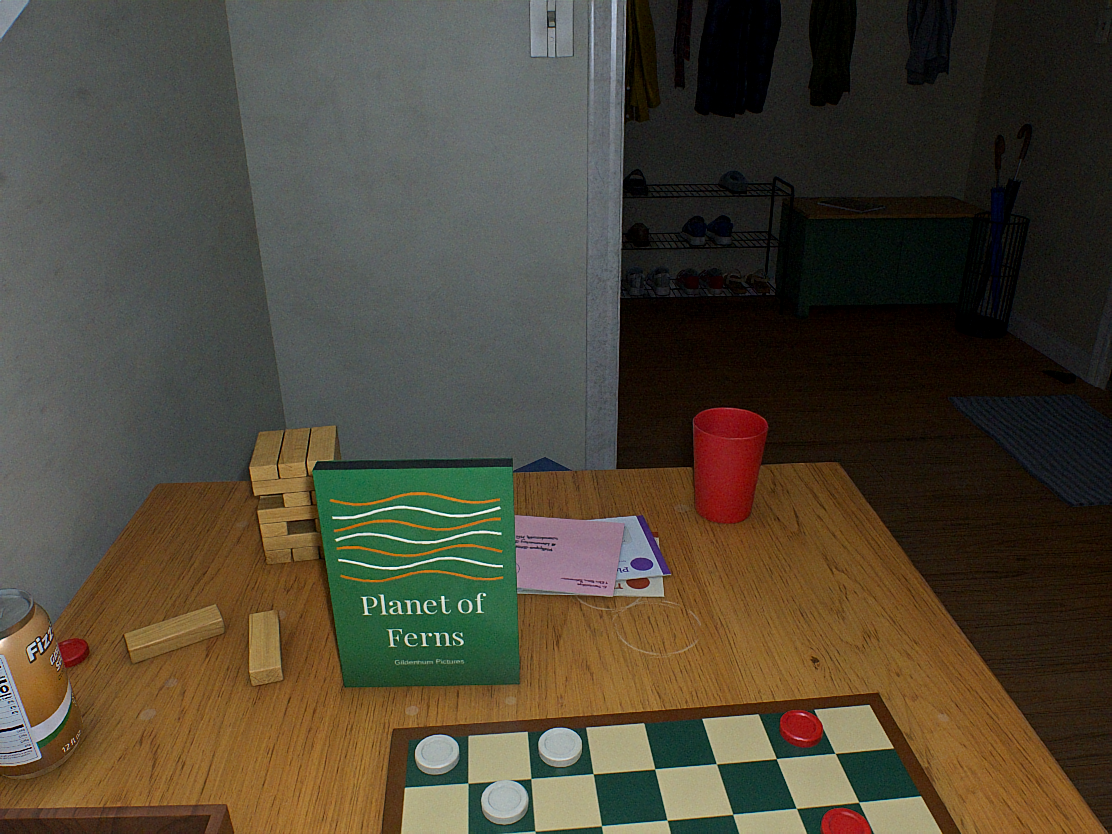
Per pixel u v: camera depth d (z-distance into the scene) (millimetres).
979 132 3778
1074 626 1836
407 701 646
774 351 3385
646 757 583
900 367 3223
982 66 3699
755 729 605
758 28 3416
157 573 797
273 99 1382
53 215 808
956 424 2768
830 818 526
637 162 3798
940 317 3762
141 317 1001
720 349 3408
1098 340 3012
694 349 3410
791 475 961
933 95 3741
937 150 3843
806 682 661
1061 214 3220
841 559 811
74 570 830
